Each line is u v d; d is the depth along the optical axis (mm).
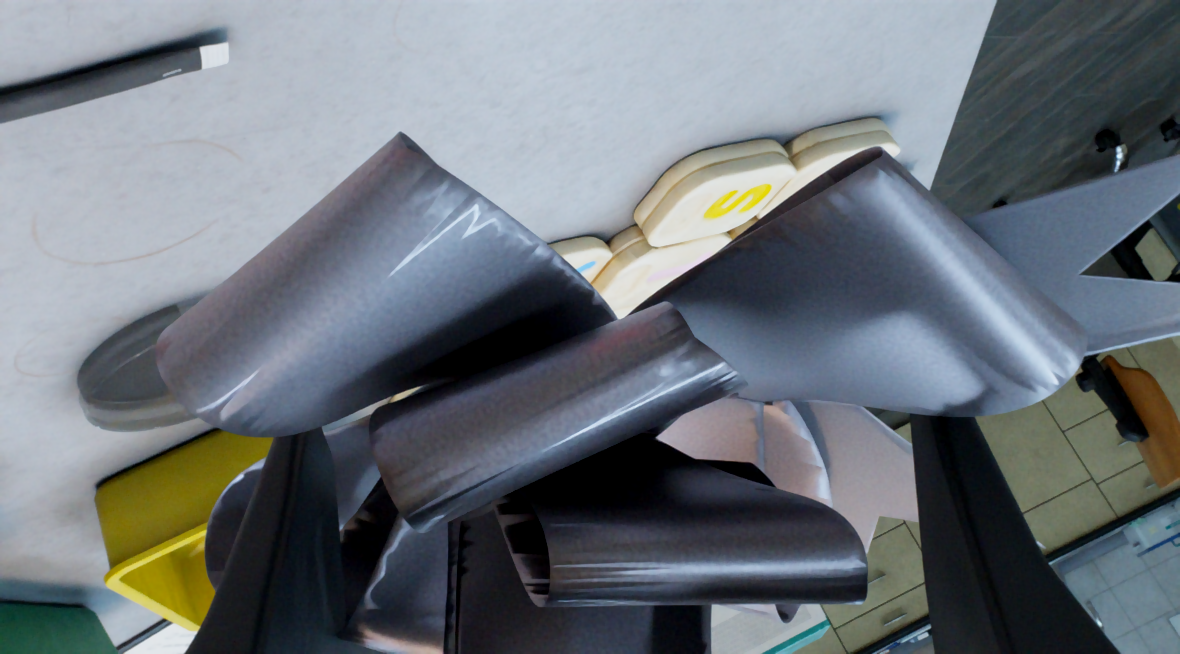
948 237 136
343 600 174
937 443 154
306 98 527
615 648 163
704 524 140
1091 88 3773
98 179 512
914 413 157
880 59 746
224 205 567
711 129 723
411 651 175
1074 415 6508
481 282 133
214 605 149
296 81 514
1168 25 3613
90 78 453
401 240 126
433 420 133
